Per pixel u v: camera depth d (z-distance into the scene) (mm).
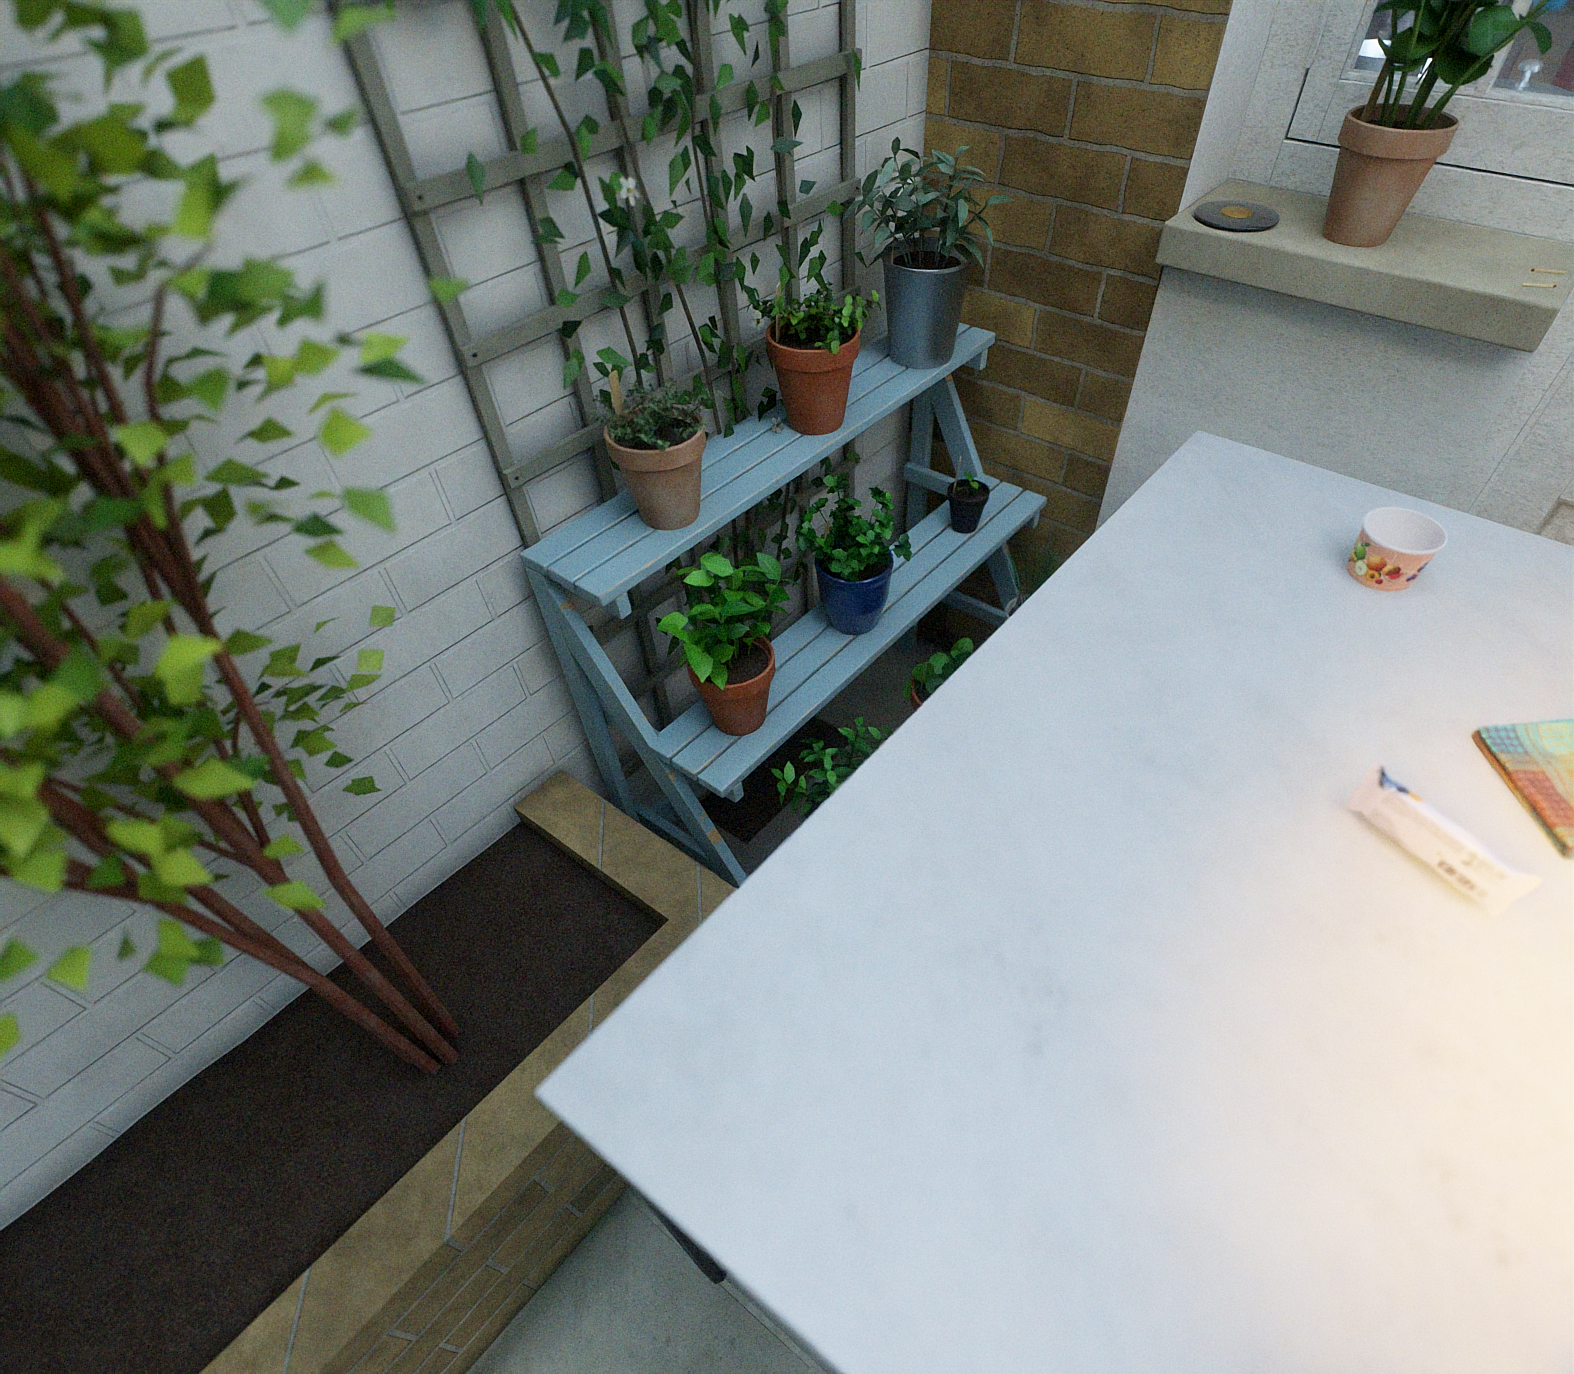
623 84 939
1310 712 875
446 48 803
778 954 705
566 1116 622
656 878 1287
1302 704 882
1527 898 732
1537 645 937
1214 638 949
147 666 854
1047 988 683
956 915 727
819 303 1156
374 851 1197
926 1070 642
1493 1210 577
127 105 599
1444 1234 568
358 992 1216
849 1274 556
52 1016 948
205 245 732
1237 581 1013
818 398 1215
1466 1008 669
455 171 840
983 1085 634
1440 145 1049
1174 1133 611
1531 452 1349
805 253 1195
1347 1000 674
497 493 1077
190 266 455
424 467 984
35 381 508
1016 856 765
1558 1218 574
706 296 1191
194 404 780
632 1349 1219
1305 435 1339
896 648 2163
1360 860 759
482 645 1174
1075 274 1384
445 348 938
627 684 1460
